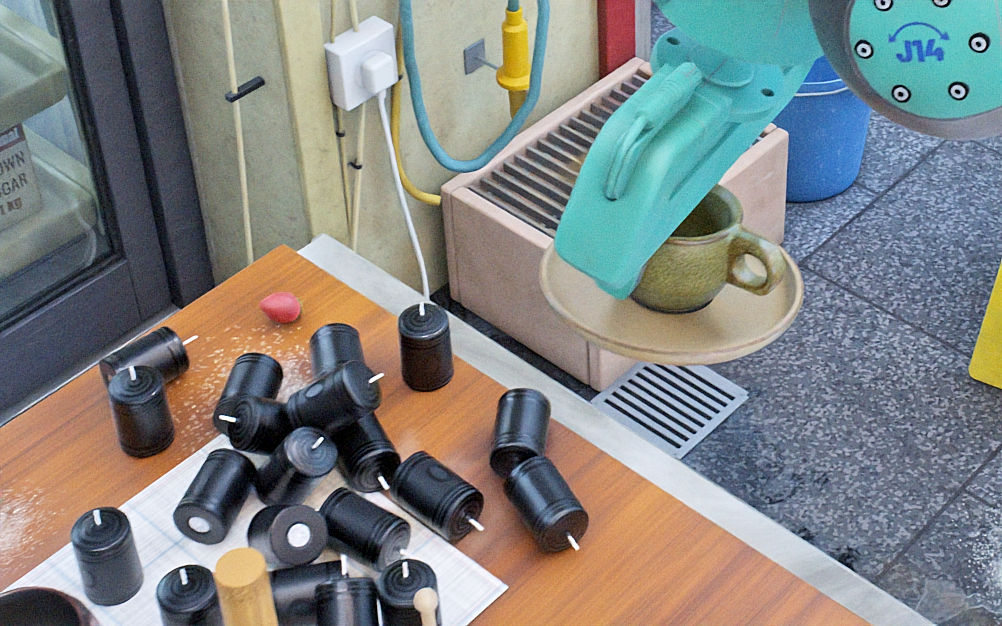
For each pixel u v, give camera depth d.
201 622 1.029
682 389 2.374
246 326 1.282
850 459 2.276
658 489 1.160
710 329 0.866
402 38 2.195
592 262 0.777
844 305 2.506
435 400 1.223
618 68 2.623
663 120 0.762
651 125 0.747
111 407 1.166
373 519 1.093
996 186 2.719
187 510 1.105
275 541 1.063
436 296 2.519
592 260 0.776
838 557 2.151
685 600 1.090
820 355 2.427
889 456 2.281
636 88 2.596
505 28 2.291
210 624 1.035
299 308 1.274
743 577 1.104
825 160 2.636
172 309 2.491
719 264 0.862
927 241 2.617
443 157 2.274
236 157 2.304
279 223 2.306
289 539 1.068
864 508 2.212
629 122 0.763
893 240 2.618
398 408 1.217
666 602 1.088
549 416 1.183
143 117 2.301
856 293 2.526
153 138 2.322
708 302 0.885
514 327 2.435
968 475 2.255
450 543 1.124
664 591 1.095
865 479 2.250
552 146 2.485
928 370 2.404
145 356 1.209
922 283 2.543
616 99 2.597
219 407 1.173
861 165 2.760
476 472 1.172
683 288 0.859
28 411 1.214
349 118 2.248
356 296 1.307
